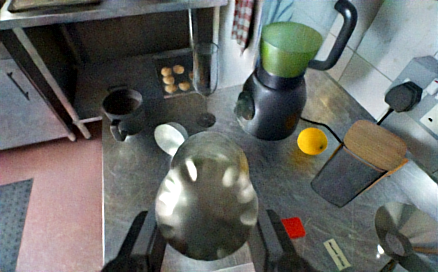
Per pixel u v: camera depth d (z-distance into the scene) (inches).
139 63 75.62
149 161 21.21
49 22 40.32
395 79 17.32
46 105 51.61
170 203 3.39
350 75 23.13
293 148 22.55
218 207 3.33
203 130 23.76
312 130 20.77
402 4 17.25
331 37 24.38
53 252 47.83
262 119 20.65
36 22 39.73
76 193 56.18
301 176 20.59
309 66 16.23
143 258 3.14
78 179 58.58
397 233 17.09
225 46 56.56
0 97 47.03
